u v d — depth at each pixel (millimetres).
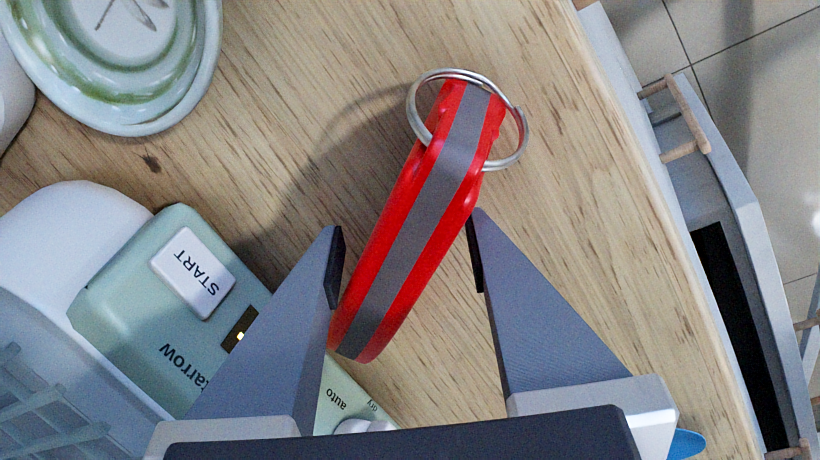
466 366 243
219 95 188
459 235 200
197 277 193
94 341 174
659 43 894
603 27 441
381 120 179
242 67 179
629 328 207
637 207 175
